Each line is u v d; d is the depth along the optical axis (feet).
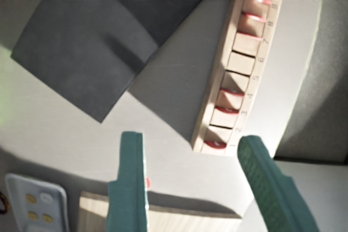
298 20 0.993
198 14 0.937
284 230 0.262
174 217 1.302
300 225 0.249
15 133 1.022
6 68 0.888
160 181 1.250
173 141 1.162
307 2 0.957
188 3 0.882
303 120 4.910
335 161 5.723
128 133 0.373
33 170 1.121
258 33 0.924
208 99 1.017
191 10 0.896
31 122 1.015
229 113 0.991
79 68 0.926
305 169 4.863
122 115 1.073
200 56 1.014
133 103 1.058
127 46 0.922
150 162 1.193
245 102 1.045
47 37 0.847
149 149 1.162
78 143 1.096
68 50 0.887
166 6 0.877
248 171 0.385
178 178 1.258
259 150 0.378
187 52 0.999
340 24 4.068
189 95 1.079
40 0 0.800
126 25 0.886
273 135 1.238
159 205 1.321
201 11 0.933
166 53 0.989
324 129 5.139
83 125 1.064
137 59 0.949
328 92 4.723
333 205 3.603
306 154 5.354
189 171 1.249
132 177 0.295
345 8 3.913
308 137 5.139
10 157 1.070
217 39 0.992
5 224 1.269
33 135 1.043
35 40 0.840
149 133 1.127
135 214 0.248
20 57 0.855
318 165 5.235
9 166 1.090
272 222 0.291
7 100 0.949
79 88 0.959
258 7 0.876
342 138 5.408
